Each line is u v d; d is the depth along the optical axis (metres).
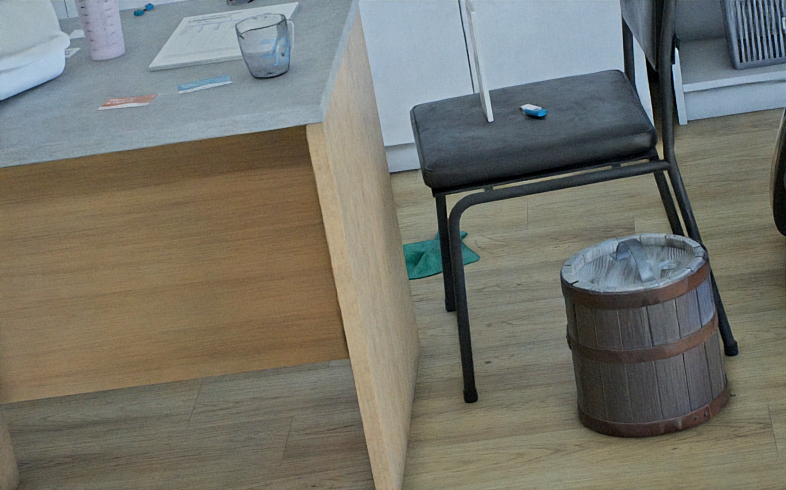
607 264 3.954
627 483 3.732
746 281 4.430
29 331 4.018
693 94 5.357
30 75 3.762
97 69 3.856
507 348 4.324
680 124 5.365
